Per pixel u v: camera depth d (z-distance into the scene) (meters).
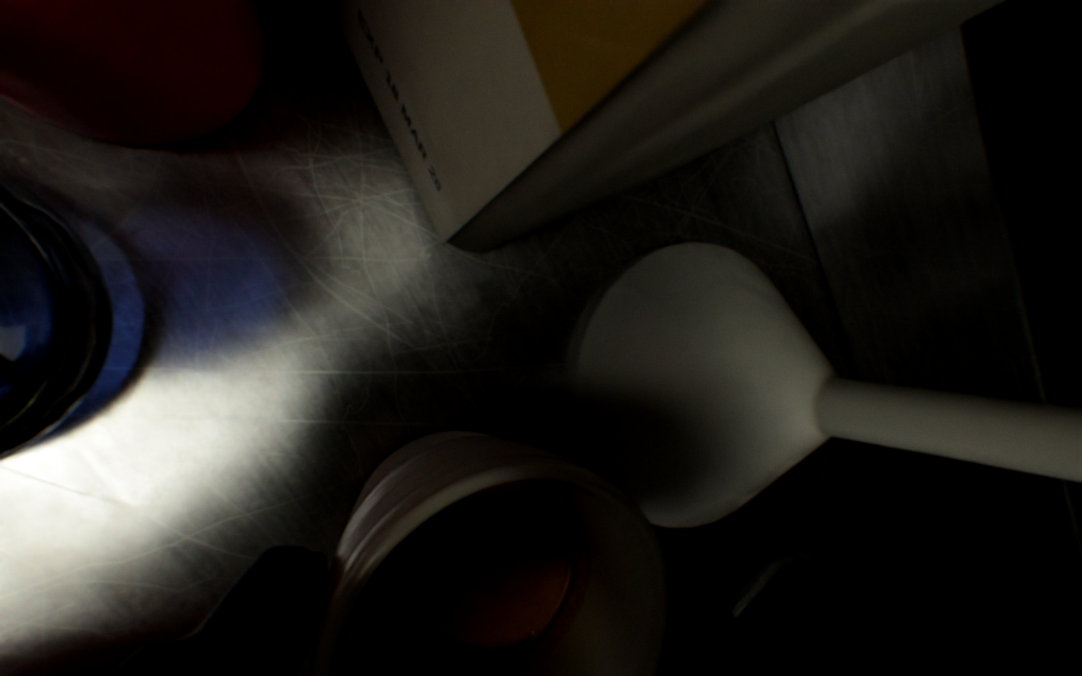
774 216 0.181
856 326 0.193
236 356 0.112
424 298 0.129
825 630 0.173
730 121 0.059
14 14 0.061
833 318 0.198
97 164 0.100
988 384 0.164
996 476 0.179
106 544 0.104
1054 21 0.128
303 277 0.117
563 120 0.053
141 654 0.061
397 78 0.093
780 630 0.163
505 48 0.056
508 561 0.108
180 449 0.109
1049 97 0.136
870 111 0.149
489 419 0.138
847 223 0.174
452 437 0.109
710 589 0.094
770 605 0.160
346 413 0.122
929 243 0.155
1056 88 0.134
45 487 0.100
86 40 0.068
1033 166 0.146
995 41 0.128
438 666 0.102
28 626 0.100
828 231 0.181
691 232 0.165
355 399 0.123
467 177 0.086
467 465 0.079
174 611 0.110
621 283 0.143
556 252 0.144
